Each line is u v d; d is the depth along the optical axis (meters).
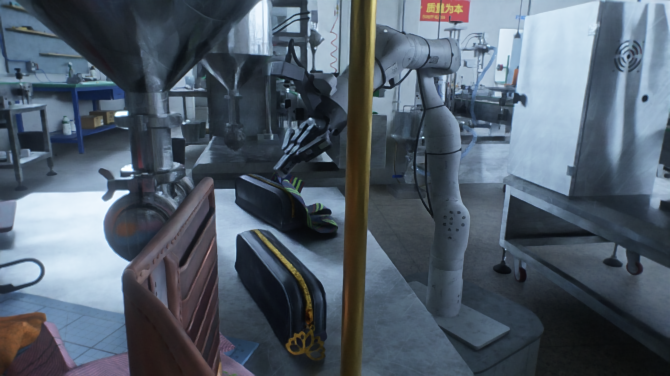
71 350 0.381
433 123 1.126
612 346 1.648
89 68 7.137
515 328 1.206
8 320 0.407
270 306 0.423
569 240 2.288
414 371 0.367
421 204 3.462
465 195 3.759
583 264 2.385
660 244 1.344
